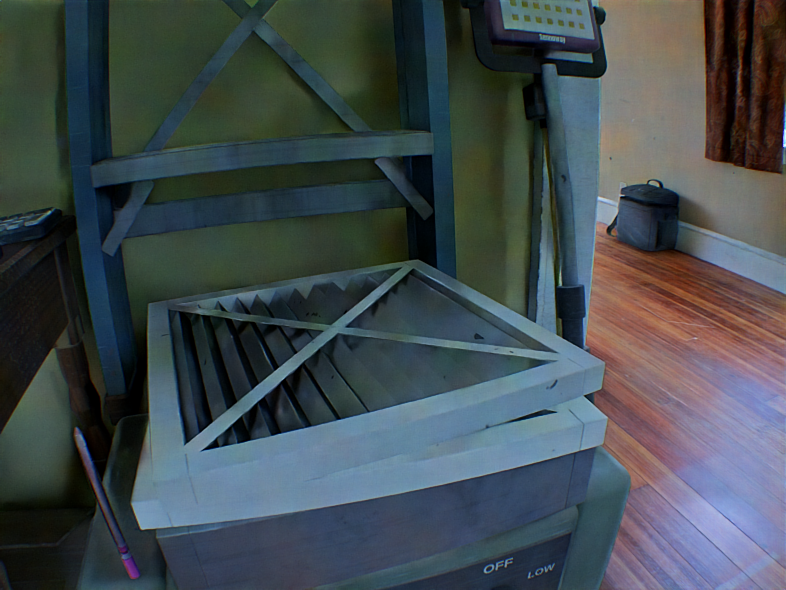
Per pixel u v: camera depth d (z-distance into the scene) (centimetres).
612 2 322.6
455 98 69.8
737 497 106.3
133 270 64.7
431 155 59.0
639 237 310.8
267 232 68.6
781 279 235.6
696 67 267.3
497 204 77.0
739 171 254.9
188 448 28.2
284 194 63.7
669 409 146.3
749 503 103.5
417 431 31.1
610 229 346.9
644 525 103.4
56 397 66.5
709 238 285.0
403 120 66.0
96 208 50.0
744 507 102.6
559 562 40.1
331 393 36.8
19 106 53.0
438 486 32.6
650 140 322.6
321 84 61.8
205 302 51.4
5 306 39.3
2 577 29.0
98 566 32.7
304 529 30.2
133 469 44.2
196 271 67.4
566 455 36.0
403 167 68.4
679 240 310.8
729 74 235.4
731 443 126.6
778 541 90.5
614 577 91.0
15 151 54.7
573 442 33.5
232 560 29.2
